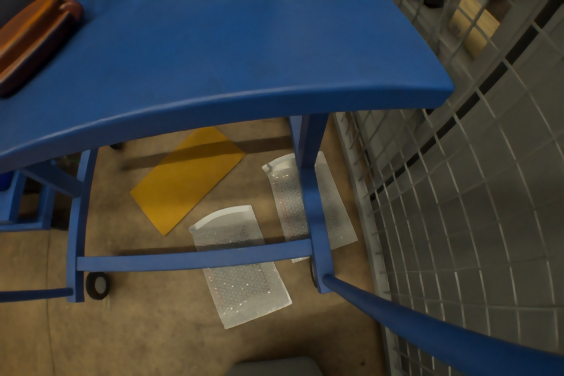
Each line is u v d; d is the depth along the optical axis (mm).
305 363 488
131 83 56
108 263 482
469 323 290
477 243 289
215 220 695
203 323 581
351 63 59
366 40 63
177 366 524
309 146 486
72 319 539
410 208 486
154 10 72
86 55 63
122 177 748
